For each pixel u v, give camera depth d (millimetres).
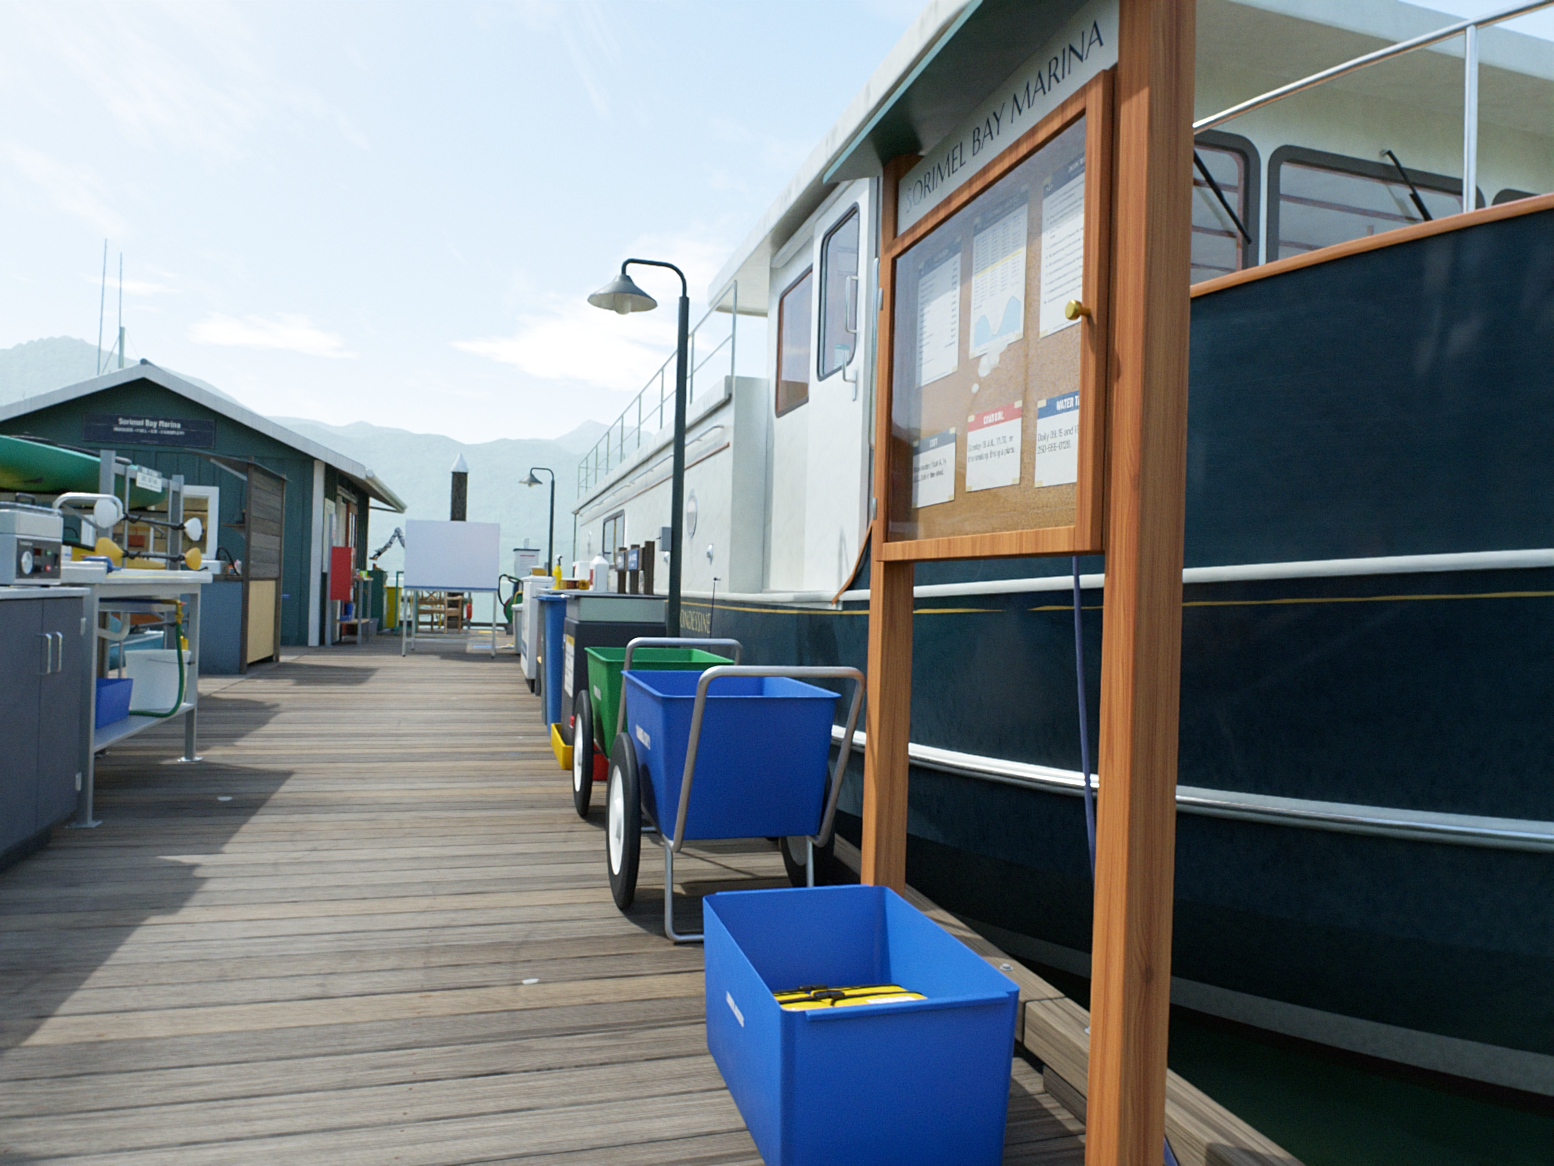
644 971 2443
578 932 2703
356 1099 1792
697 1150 1668
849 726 2495
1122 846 1436
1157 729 1437
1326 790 2705
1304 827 2747
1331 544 2497
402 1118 1734
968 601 3423
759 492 6092
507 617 17728
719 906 2080
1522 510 2260
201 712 6691
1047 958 3818
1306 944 2955
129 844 3408
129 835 3525
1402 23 3486
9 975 2273
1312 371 2490
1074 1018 1902
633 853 2713
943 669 3585
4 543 3018
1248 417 2606
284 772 4751
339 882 3072
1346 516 2470
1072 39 1643
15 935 2523
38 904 2762
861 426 4437
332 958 2454
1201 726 2852
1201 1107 1576
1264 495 2592
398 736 5959
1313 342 2483
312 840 3556
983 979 1745
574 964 2473
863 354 4441
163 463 12874
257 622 9950
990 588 3300
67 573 3557
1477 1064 2940
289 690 8136
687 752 2427
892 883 2338
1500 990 2733
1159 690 1438
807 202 5228
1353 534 2464
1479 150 4087
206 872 3124
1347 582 2490
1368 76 3783
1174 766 1445
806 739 2697
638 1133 1713
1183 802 2932
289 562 13276
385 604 16776
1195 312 2691
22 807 3012
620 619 5192
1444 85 3825
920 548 2080
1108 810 1471
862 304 4472
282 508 10781
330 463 13090
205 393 12677
